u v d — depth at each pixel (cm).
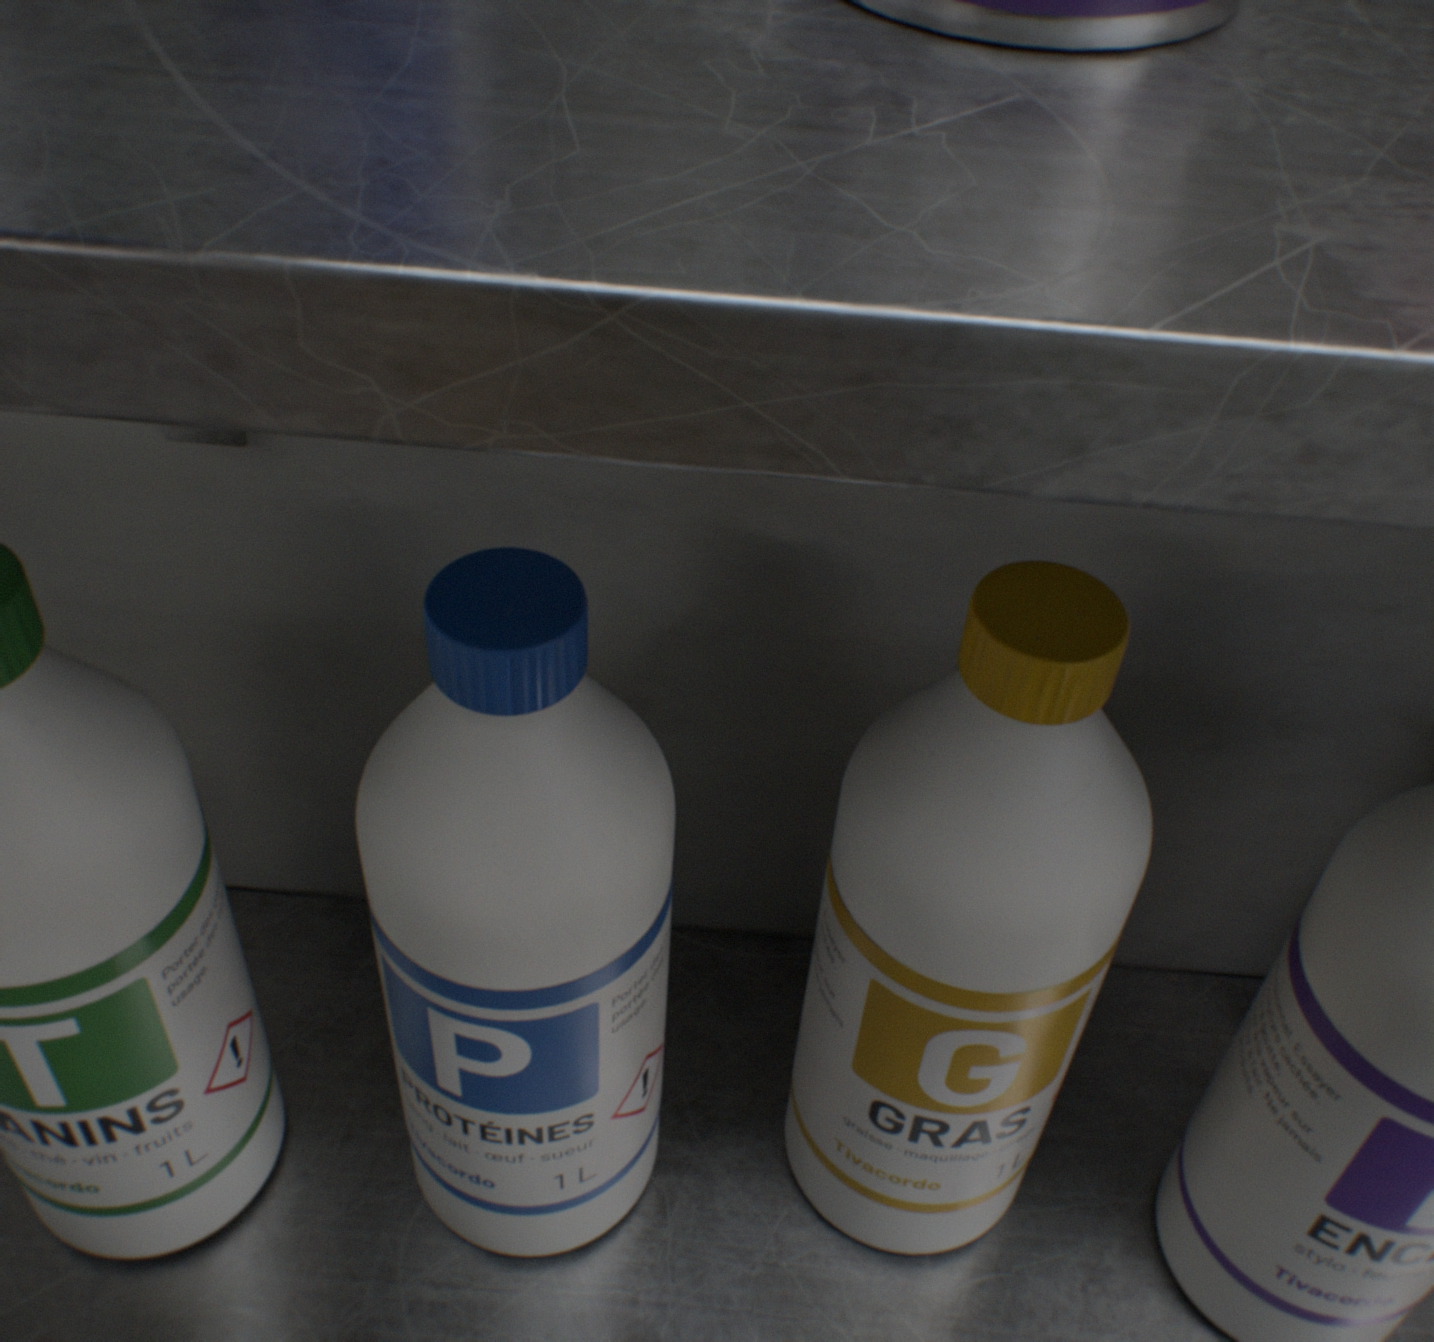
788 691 49.3
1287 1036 40.2
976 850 36.0
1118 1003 56.7
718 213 15.8
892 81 18.5
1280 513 15.9
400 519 45.3
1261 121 18.3
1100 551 44.5
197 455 44.2
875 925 38.7
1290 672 47.3
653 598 46.9
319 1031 53.8
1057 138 17.6
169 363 15.5
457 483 44.3
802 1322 47.3
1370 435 15.2
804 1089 47.0
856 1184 46.6
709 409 15.5
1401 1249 41.2
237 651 49.7
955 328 14.7
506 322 14.9
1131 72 19.2
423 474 44.1
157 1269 47.4
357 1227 48.7
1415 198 17.0
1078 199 16.5
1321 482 15.6
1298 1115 40.3
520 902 35.4
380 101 17.3
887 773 37.7
